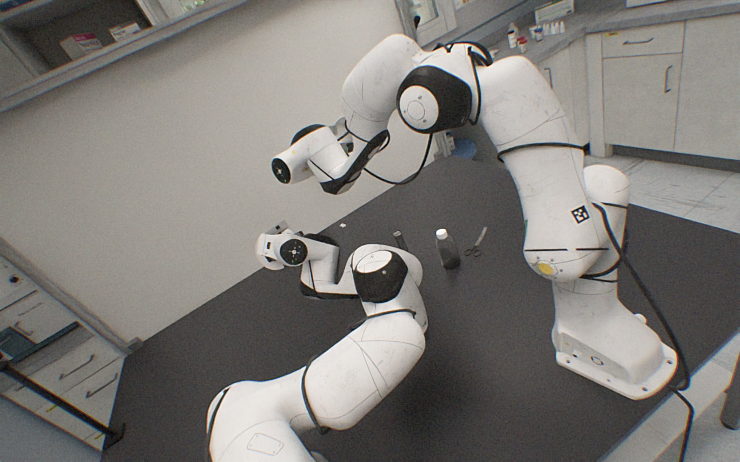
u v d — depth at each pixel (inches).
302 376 20.18
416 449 29.23
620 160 96.35
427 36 92.21
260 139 55.40
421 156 69.36
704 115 74.55
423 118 21.35
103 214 50.02
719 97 70.79
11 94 40.55
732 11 61.98
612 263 24.81
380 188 67.99
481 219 50.14
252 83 52.09
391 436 30.85
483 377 31.88
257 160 56.35
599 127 95.74
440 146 69.13
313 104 56.93
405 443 29.94
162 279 56.71
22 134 43.34
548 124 20.34
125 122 47.29
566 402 27.74
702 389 42.01
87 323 52.99
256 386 21.07
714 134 74.96
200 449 37.44
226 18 47.91
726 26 64.24
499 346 33.68
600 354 27.05
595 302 25.69
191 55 47.73
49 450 57.61
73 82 43.62
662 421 41.07
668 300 31.00
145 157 49.70
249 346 47.59
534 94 19.98
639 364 25.79
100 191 48.88
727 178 77.44
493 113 21.06
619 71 83.60
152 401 46.31
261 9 49.25
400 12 56.53
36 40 60.40
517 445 26.71
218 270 60.13
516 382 30.42
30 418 58.02
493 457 26.69
